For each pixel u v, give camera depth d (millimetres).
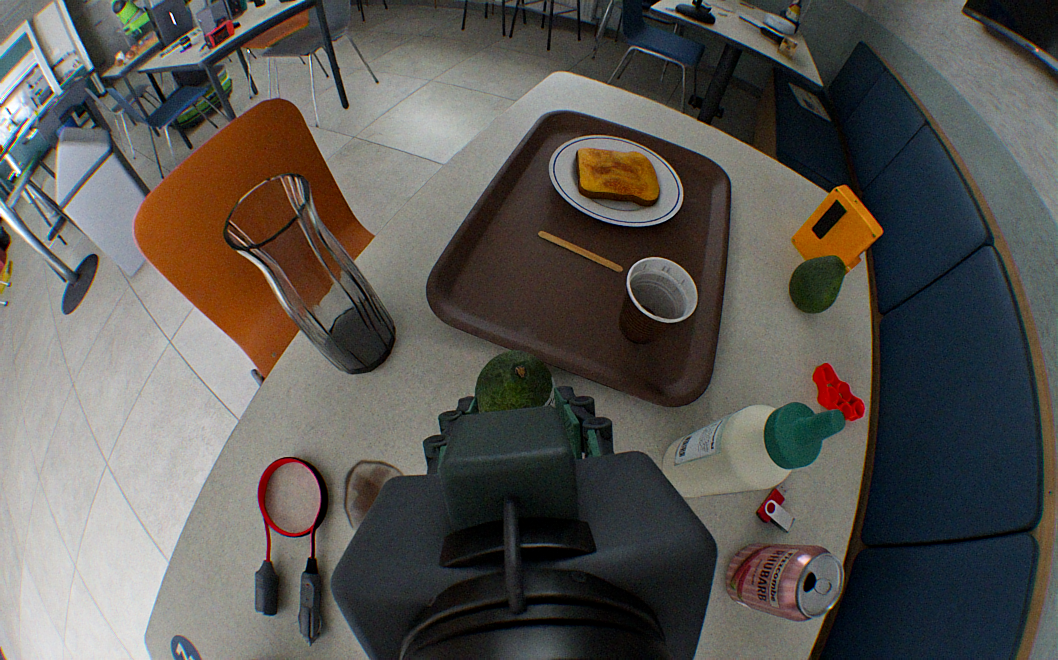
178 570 233
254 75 2055
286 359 357
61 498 643
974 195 477
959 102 506
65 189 617
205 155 428
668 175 492
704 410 368
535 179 489
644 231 462
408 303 397
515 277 416
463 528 82
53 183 1631
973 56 380
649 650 50
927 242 632
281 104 502
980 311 412
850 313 445
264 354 654
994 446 293
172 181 395
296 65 2073
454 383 363
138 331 1072
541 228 450
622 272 430
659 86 2050
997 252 382
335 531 289
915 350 597
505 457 82
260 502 278
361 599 64
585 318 400
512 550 64
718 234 459
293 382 347
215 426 970
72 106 1235
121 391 946
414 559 74
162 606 204
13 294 995
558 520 82
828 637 438
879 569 428
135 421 911
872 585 420
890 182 852
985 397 350
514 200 468
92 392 908
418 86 1855
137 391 963
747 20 1046
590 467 113
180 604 214
